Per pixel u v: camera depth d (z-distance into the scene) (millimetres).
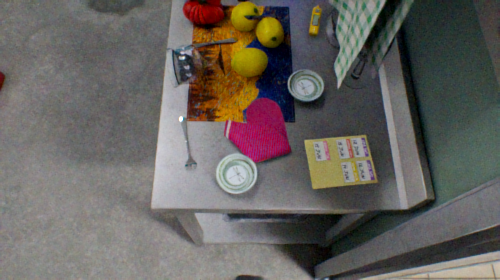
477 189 518
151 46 2056
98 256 1609
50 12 2123
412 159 843
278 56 1027
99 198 1709
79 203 1697
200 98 966
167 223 1676
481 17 644
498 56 601
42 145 1802
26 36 2051
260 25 989
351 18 722
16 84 1930
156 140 1834
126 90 1940
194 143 917
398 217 968
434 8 801
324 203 869
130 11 2147
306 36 1061
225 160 882
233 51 1028
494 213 483
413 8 898
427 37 829
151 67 2001
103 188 1729
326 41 1056
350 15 724
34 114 1866
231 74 998
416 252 856
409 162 857
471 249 661
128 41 2063
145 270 1593
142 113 1890
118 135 1837
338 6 813
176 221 1681
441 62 770
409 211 879
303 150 921
